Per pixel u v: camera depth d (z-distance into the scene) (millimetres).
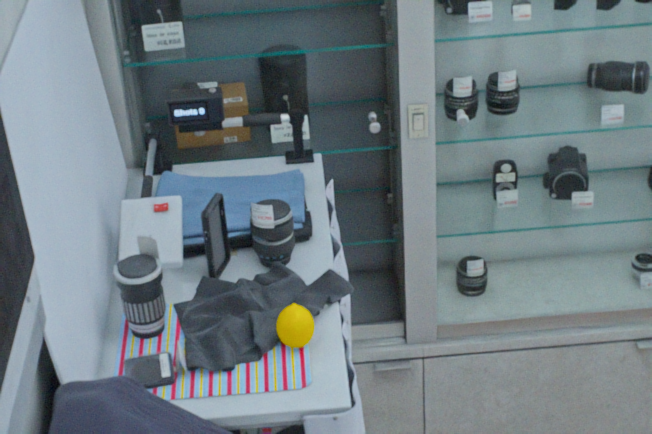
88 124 2146
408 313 2865
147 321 1960
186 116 2382
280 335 1923
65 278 1810
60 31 2035
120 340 1991
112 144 2340
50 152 1837
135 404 1677
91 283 1977
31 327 1295
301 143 2447
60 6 2065
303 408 1824
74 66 2103
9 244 1211
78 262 1909
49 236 1754
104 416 1605
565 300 3006
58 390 1692
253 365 1915
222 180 2373
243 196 2261
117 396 1665
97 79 2290
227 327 1949
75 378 1778
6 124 1619
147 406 1691
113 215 2243
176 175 2362
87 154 2099
